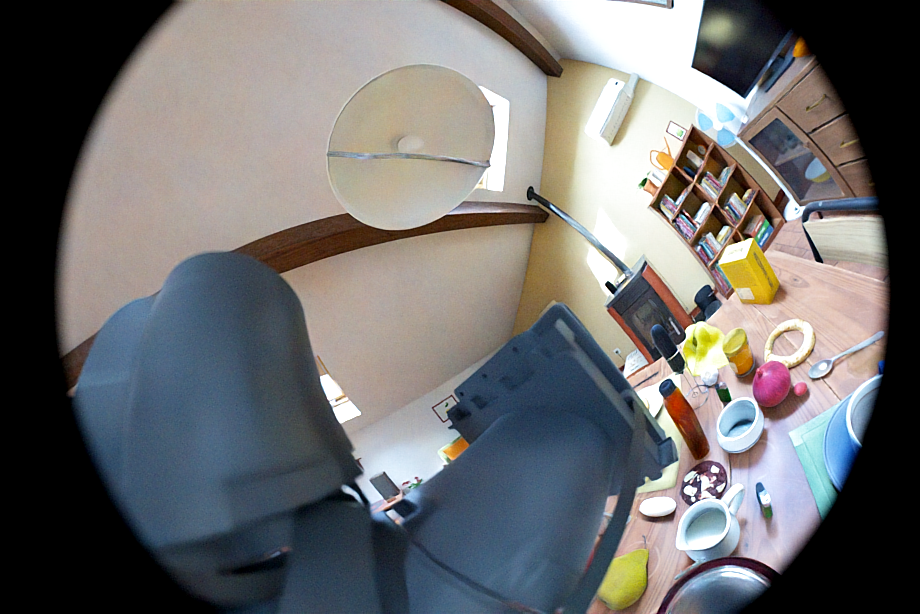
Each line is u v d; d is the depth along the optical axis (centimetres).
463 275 182.2
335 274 99.7
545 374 5.5
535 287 263.0
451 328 203.9
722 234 54.1
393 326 149.4
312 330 98.7
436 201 47.5
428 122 34.0
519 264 245.5
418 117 31.7
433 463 165.0
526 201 199.9
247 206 42.0
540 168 191.2
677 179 82.2
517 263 240.9
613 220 156.0
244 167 30.7
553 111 144.3
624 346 180.6
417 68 15.8
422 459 164.9
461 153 42.2
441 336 198.0
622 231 152.3
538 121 151.5
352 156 19.4
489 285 218.4
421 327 172.5
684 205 86.7
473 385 8.1
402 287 141.0
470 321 222.9
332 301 104.2
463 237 161.8
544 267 242.5
